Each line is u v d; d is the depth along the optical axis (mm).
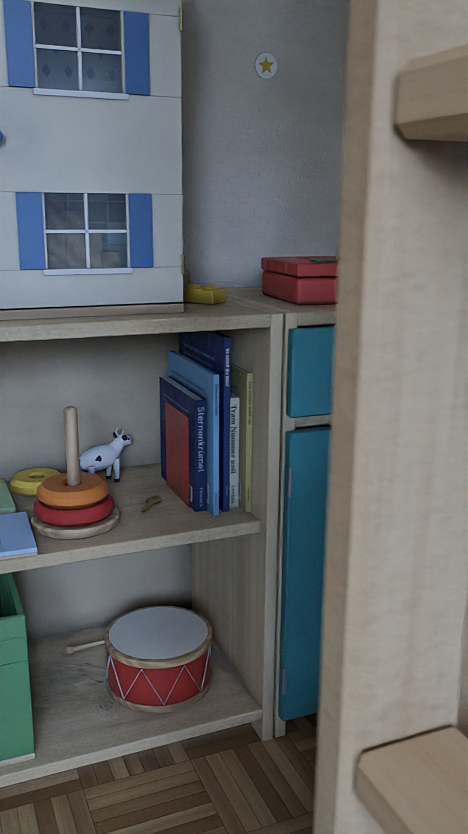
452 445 277
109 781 1113
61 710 1176
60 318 965
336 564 286
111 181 951
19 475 1222
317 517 1109
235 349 1149
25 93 889
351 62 245
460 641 303
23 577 1325
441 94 211
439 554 287
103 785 1105
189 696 1187
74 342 1259
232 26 1250
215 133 1282
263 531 1116
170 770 1136
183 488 1182
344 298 263
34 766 1058
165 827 1032
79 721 1151
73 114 915
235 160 1307
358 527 272
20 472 1236
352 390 264
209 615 1377
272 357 1040
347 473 272
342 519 279
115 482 1270
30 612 1346
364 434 263
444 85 210
